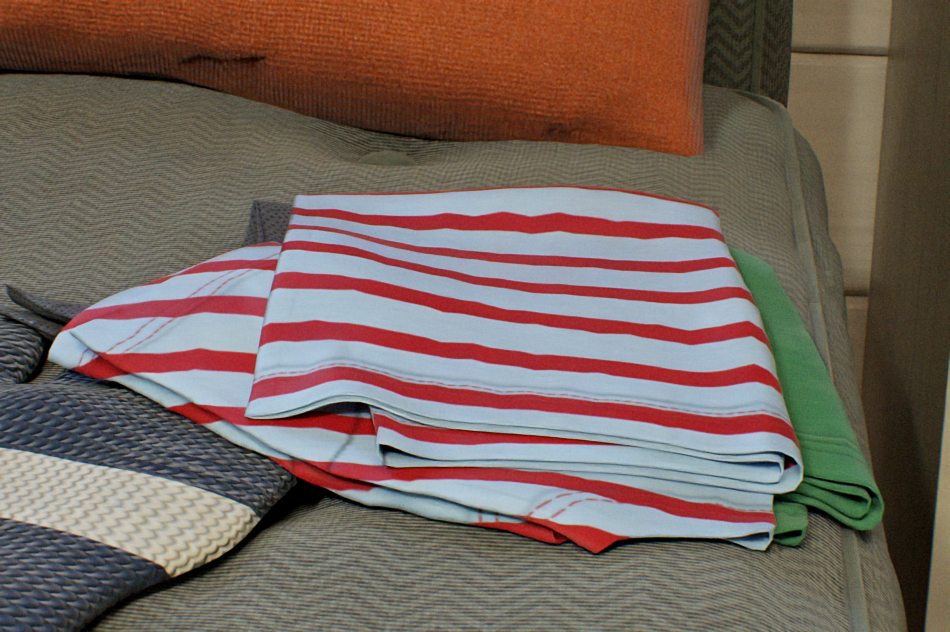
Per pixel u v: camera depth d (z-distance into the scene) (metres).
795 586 0.570
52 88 0.929
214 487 0.575
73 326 0.643
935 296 1.063
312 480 0.589
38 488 0.568
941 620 1.041
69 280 0.742
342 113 0.930
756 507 0.592
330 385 0.598
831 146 1.374
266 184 0.839
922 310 1.112
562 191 0.718
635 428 0.599
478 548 0.566
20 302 0.676
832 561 0.601
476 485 0.572
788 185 0.944
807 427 0.637
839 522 0.626
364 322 0.628
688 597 0.542
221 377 0.612
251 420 0.597
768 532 0.583
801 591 0.569
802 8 1.349
